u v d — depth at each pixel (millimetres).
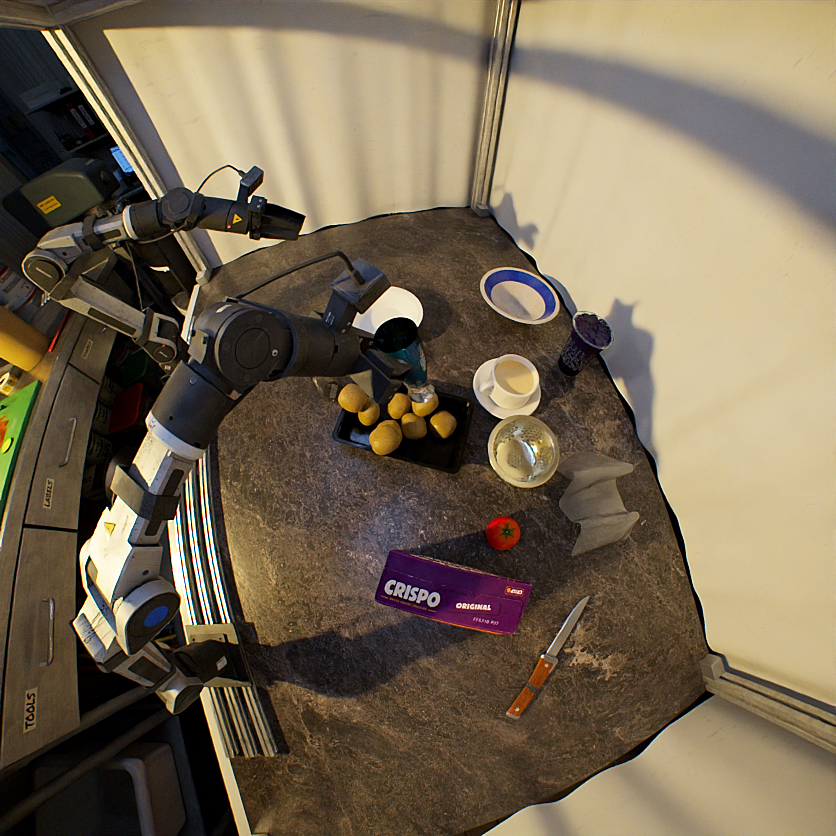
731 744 212
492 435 519
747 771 167
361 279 252
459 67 473
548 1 274
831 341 168
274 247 845
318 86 447
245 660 367
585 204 514
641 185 354
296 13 293
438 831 247
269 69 371
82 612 136
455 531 509
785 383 236
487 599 278
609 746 305
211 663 312
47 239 205
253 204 325
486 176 795
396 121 598
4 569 272
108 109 278
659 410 511
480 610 274
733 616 329
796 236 172
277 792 266
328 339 266
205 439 189
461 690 382
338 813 257
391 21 348
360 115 556
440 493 537
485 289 657
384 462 558
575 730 329
